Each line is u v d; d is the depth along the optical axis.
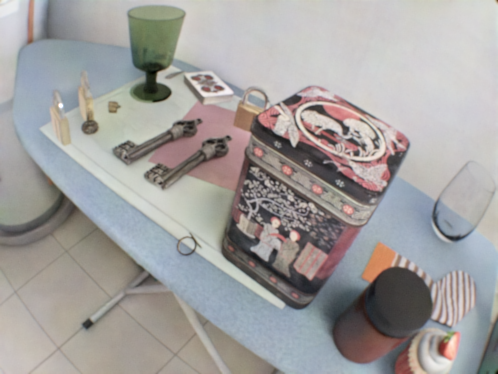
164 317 1.168
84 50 0.659
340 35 0.576
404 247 0.416
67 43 0.681
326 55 0.615
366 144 0.254
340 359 0.294
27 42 0.808
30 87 0.528
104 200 0.382
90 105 0.458
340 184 0.223
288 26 0.627
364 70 0.585
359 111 0.292
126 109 0.516
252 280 0.344
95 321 1.081
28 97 0.504
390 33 0.516
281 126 0.247
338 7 0.547
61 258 1.237
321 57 0.623
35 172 1.157
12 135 0.972
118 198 0.389
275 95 0.732
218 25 0.718
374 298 0.250
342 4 0.539
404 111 0.577
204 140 0.472
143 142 0.435
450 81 0.489
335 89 0.642
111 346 1.039
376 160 0.241
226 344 1.138
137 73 0.609
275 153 0.246
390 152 0.253
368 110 0.622
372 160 0.240
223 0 0.675
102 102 0.520
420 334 0.280
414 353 0.263
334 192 0.230
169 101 0.552
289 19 0.617
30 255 1.203
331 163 0.227
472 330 0.326
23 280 1.114
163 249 0.352
